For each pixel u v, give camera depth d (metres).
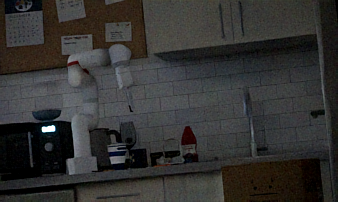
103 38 4.612
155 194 3.934
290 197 2.215
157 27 4.253
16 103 4.695
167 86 4.539
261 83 4.445
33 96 4.679
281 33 4.134
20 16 4.708
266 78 4.442
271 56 4.443
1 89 4.716
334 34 2.615
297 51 4.419
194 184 3.902
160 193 3.930
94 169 4.076
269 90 4.435
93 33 4.624
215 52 4.409
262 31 4.152
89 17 4.633
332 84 2.608
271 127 4.423
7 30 4.718
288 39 4.196
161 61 4.560
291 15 4.130
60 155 4.194
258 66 4.453
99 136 4.322
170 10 4.245
